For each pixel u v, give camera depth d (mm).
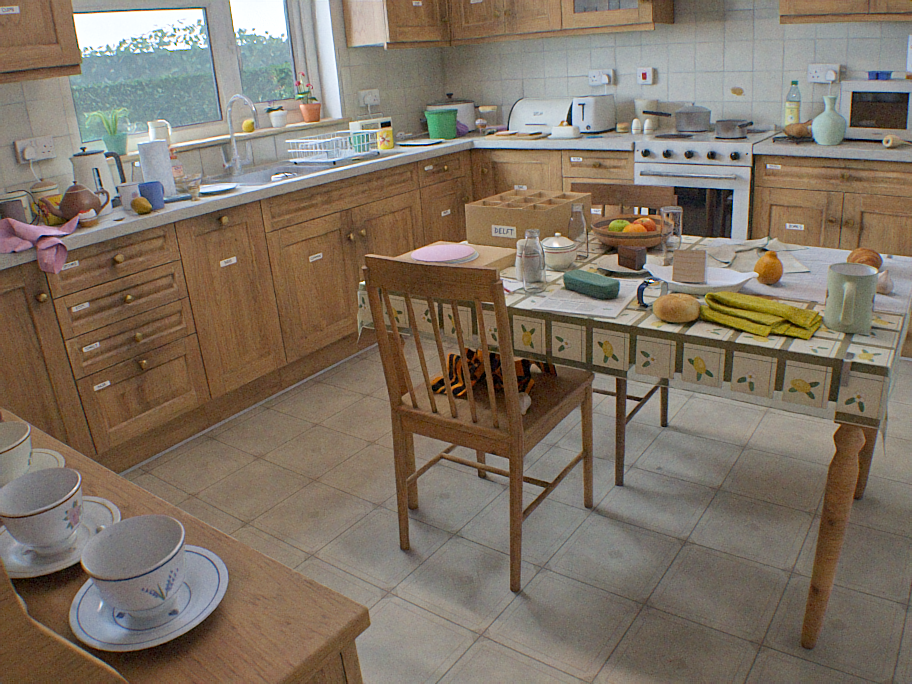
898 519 1951
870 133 2846
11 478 772
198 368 2696
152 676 526
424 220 3652
